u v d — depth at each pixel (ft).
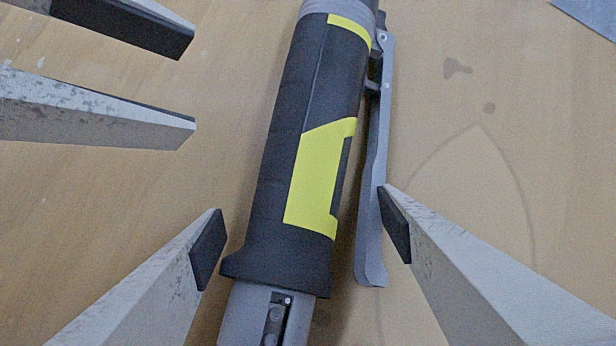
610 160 0.431
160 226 0.453
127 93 0.521
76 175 0.486
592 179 0.426
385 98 0.446
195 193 0.463
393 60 0.500
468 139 0.455
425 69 0.492
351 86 0.411
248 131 0.485
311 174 0.366
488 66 0.485
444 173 0.444
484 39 0.499
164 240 0.447
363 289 0.409
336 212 0.383
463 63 0.490
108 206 0.468
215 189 0.463
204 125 0.493
